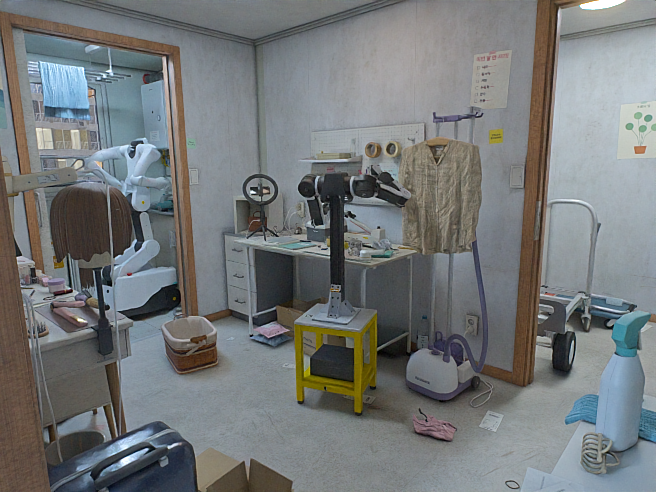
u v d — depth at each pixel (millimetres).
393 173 2895
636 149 3404
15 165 2534
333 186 2209
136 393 2511
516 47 2294
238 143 3651
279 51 3479
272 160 3722
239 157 3674
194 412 2309
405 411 2290
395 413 2273
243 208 3629
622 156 3472
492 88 2406
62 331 1476
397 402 2377
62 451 1704
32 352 1273
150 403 2403
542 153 2282
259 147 3812
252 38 3574
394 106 2841
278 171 3690
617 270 3607
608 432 855
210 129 3443
